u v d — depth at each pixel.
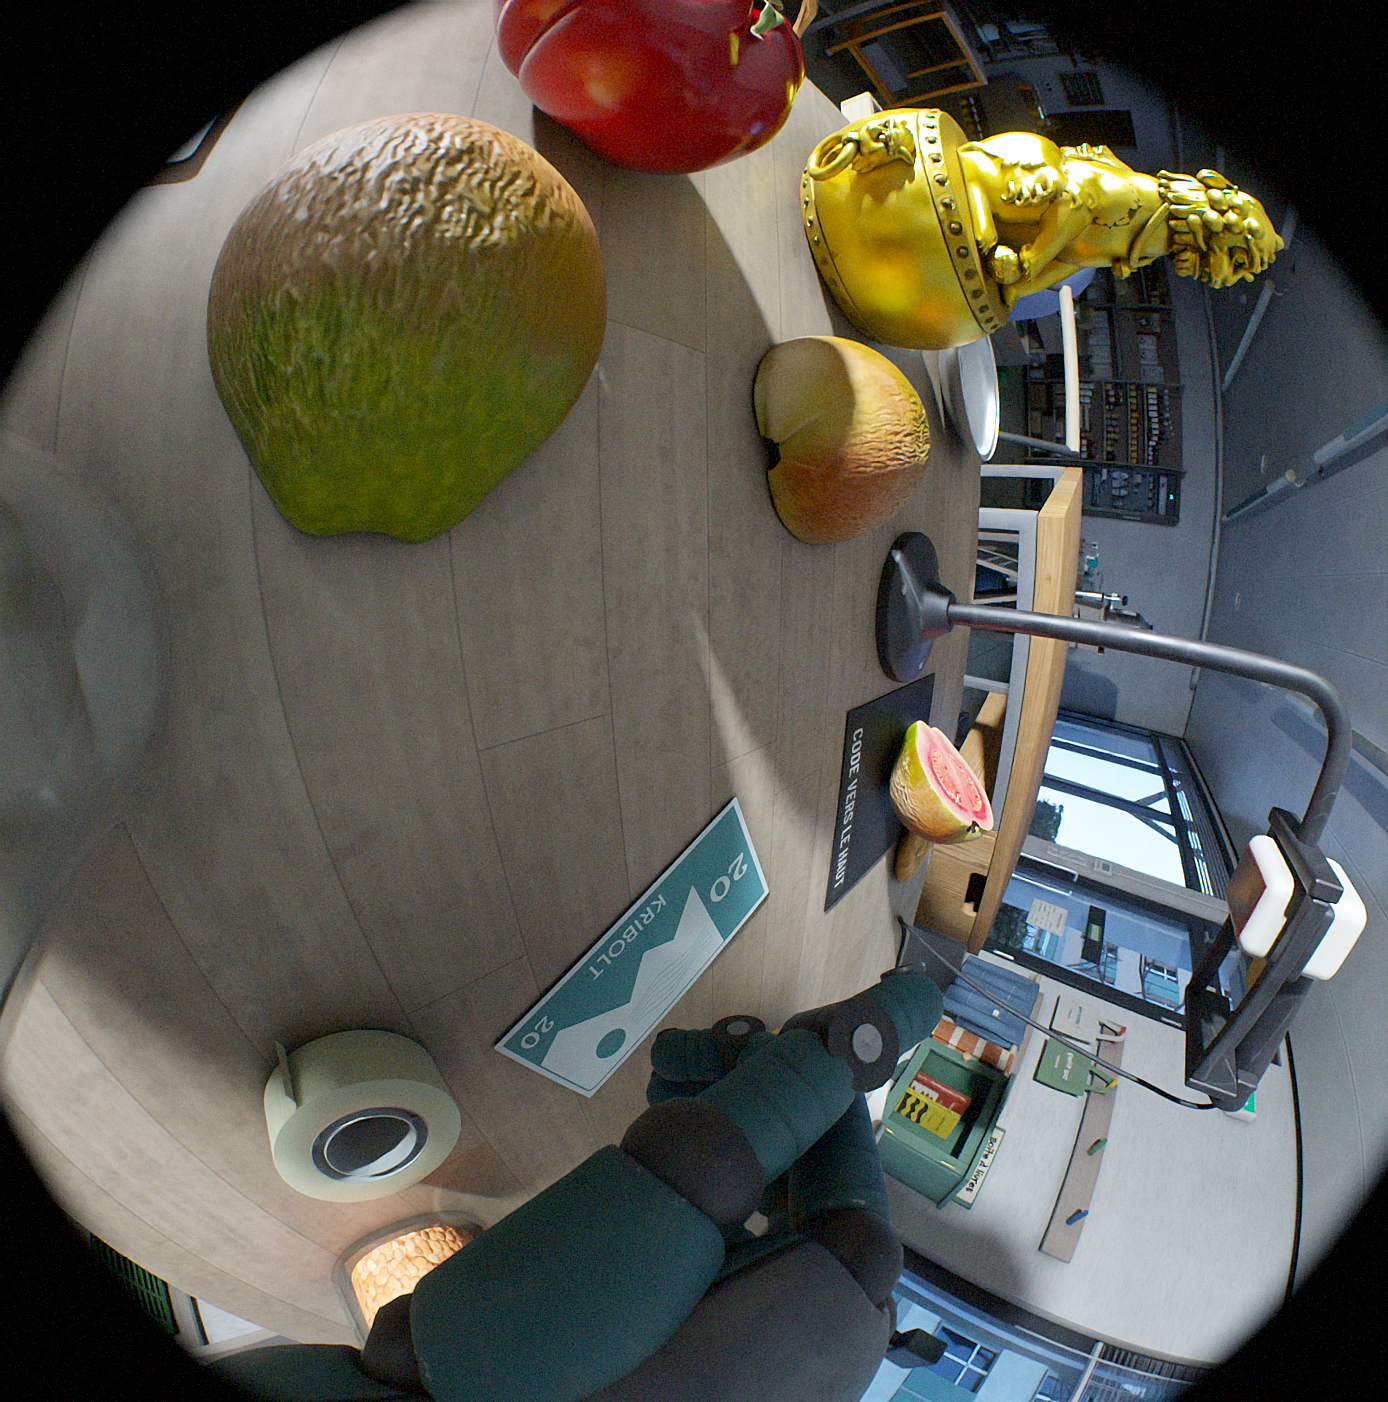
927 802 0.270
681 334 0.117
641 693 0.145
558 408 0.078
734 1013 0.247
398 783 0.097
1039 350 2.446
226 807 0.068
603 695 0.135
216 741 0.065
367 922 0.096
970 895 1.106
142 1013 0.053
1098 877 2.217
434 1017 0.114
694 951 0.200
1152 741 4.317
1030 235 0.105
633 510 0.125
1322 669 1.340
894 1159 0.978
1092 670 5.059
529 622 0.112
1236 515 2.816
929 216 0.102
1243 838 2.088
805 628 0.202
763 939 0.247
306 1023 0.086
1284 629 1.852
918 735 0.298
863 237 0.119
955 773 0.300
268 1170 0.074
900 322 0.151
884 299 0.142
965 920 0.995
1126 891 2.090
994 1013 1.380
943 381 0.248
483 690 0.108
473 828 0.114
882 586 0.243
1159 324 2.806
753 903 0.225
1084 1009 1.362
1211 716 3.356
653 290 0.105
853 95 1.113
